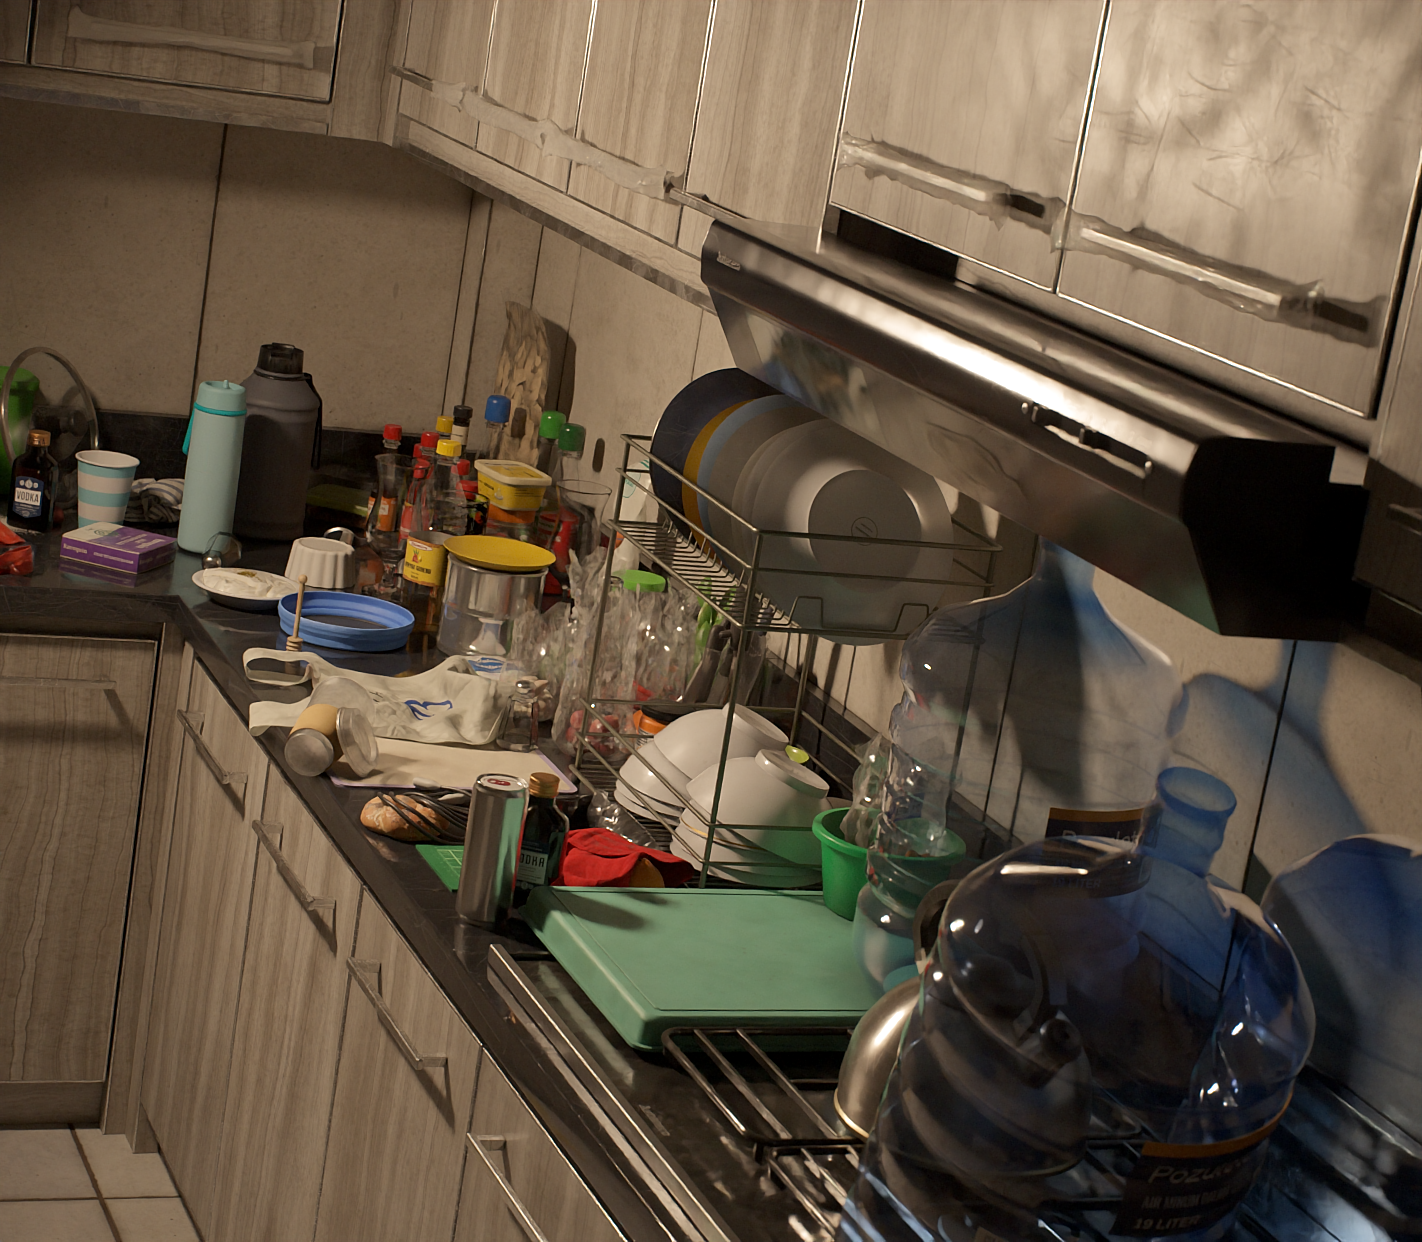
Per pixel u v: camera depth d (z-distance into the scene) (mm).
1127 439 2154
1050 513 2326
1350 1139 2632
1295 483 2113
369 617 4108
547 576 4418
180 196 4591
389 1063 3203
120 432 4635
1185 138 2346
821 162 2956
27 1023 4213
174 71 4185
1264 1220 2655
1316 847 2740
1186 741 2948
